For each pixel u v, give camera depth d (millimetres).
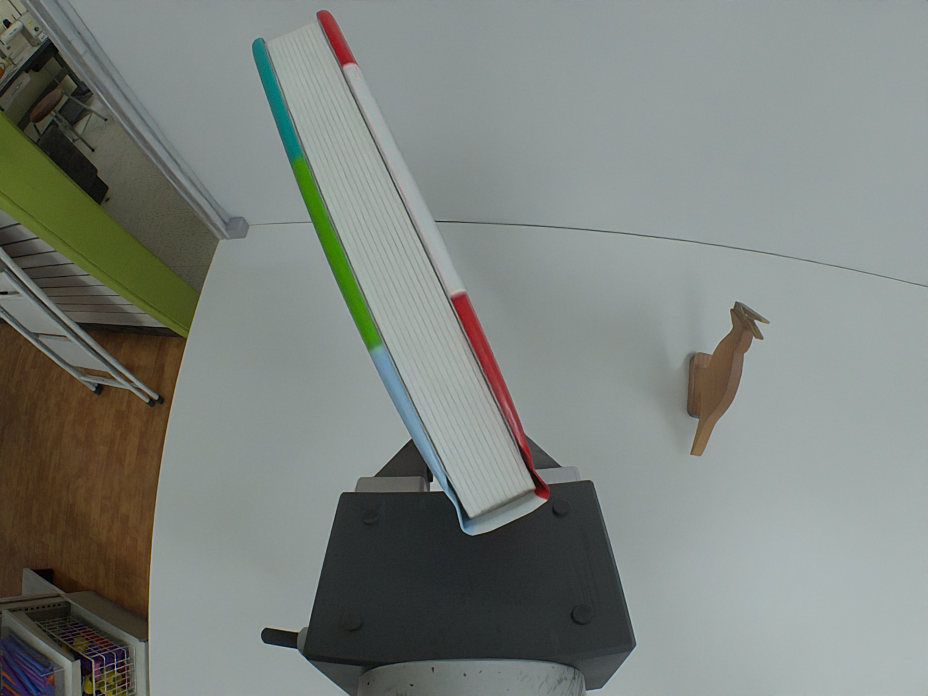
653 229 586
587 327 557
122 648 852
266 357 568
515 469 104
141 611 1072
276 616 440
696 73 325
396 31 328
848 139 330
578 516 126
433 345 103
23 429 1351
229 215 630
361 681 88
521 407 525
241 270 625
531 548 118
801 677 347
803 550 419
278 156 500
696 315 554
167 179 489
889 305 536
